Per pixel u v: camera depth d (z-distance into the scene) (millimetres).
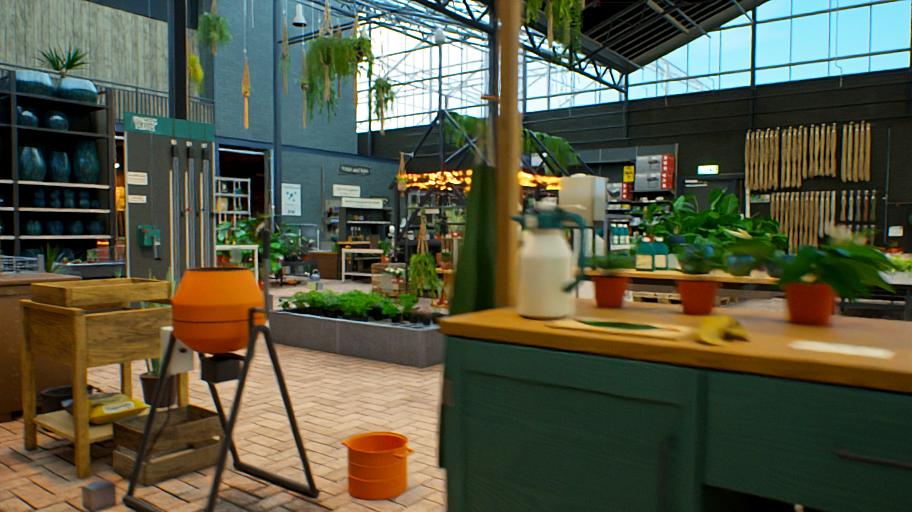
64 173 8411
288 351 6001
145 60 14372
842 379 1036
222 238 12369
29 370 3237
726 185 14581
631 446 1256
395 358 5455
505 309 1730
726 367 1144
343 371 5166
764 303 10229
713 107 14757
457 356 1498
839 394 1039
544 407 1369
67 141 8803
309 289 12242
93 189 9083
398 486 2739
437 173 19516
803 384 1070
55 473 2967
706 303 1616
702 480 1196
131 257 6210
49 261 5206
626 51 15097
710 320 1251
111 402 3206
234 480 2903
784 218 13870
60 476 2933
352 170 18432
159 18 14615
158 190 6403
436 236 10848
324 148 17781
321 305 6501
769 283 3761
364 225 15146
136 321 3071
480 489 1478
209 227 6870
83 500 2600
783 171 13698
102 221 9108
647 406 1233
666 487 1217
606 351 1280
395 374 5078
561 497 1352
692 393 1177
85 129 8986
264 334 2495
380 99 8726
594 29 13185
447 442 1530
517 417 1410
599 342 1288
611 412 1278
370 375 5029
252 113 15884
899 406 990
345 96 18334
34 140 8476
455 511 1519
